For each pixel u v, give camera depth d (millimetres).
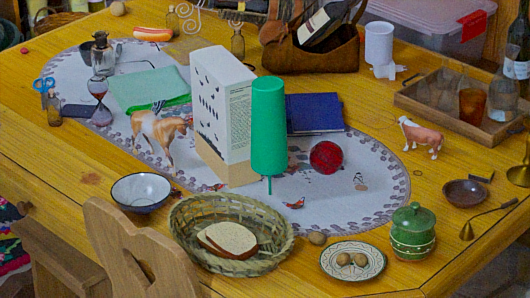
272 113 2144
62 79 2800
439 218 2207
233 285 2023
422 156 2427
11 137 2535
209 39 3004
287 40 2748
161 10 3196
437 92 2683
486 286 3172
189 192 2311
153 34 2970
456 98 2653
